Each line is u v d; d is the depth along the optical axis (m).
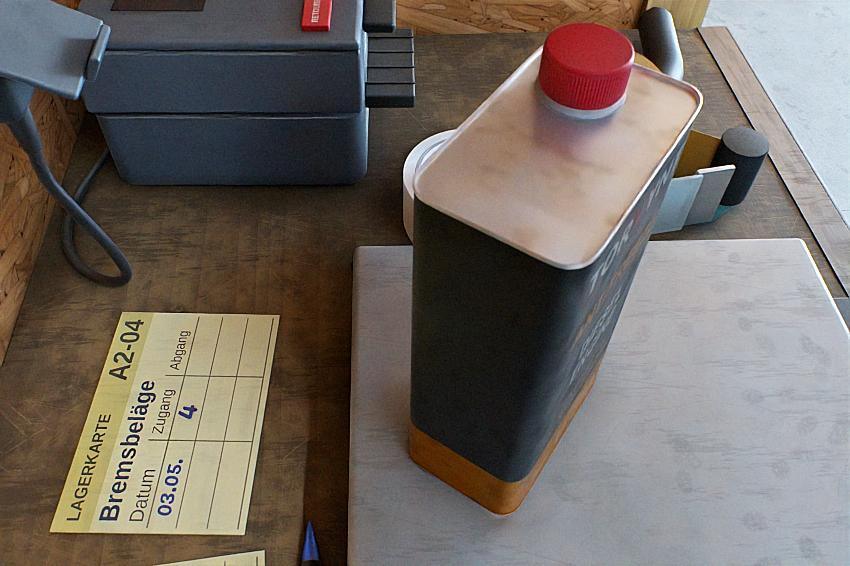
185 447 0.433
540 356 0.256
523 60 0.689
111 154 0.545
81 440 0.434
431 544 0.356
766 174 0.597
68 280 0.511
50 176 0.390
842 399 0.413
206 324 0.489
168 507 0.409
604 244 0.223
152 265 0.521
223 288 0.510
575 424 0.399
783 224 0.561
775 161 0.605
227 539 0.400
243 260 0.526
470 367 0.286
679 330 0.440
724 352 0.431
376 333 0.434
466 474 0.354
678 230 0.555
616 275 0.282
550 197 0.238
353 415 0.400
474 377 0.290
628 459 0.387
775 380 0.420
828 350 0.434
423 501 0.370
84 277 0.513
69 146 0.592
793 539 0.362
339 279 0.517
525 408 0.284
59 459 0.427
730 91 0.666
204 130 0.523
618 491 0.375
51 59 0.325
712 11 2.359
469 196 0.238
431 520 0.364
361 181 0.581
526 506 0.369
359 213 0.558
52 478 0.420
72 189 0.568
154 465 0.425
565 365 0.274
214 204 0.561
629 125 0.262
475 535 0.359
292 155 0.543
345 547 0.399
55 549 0.395
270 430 0.442
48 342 0.478
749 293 0.460
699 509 0.370
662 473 0.382
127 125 0.518
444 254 0.248
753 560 0.355
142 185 0.572
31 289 0.505
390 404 0.404
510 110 0.266
